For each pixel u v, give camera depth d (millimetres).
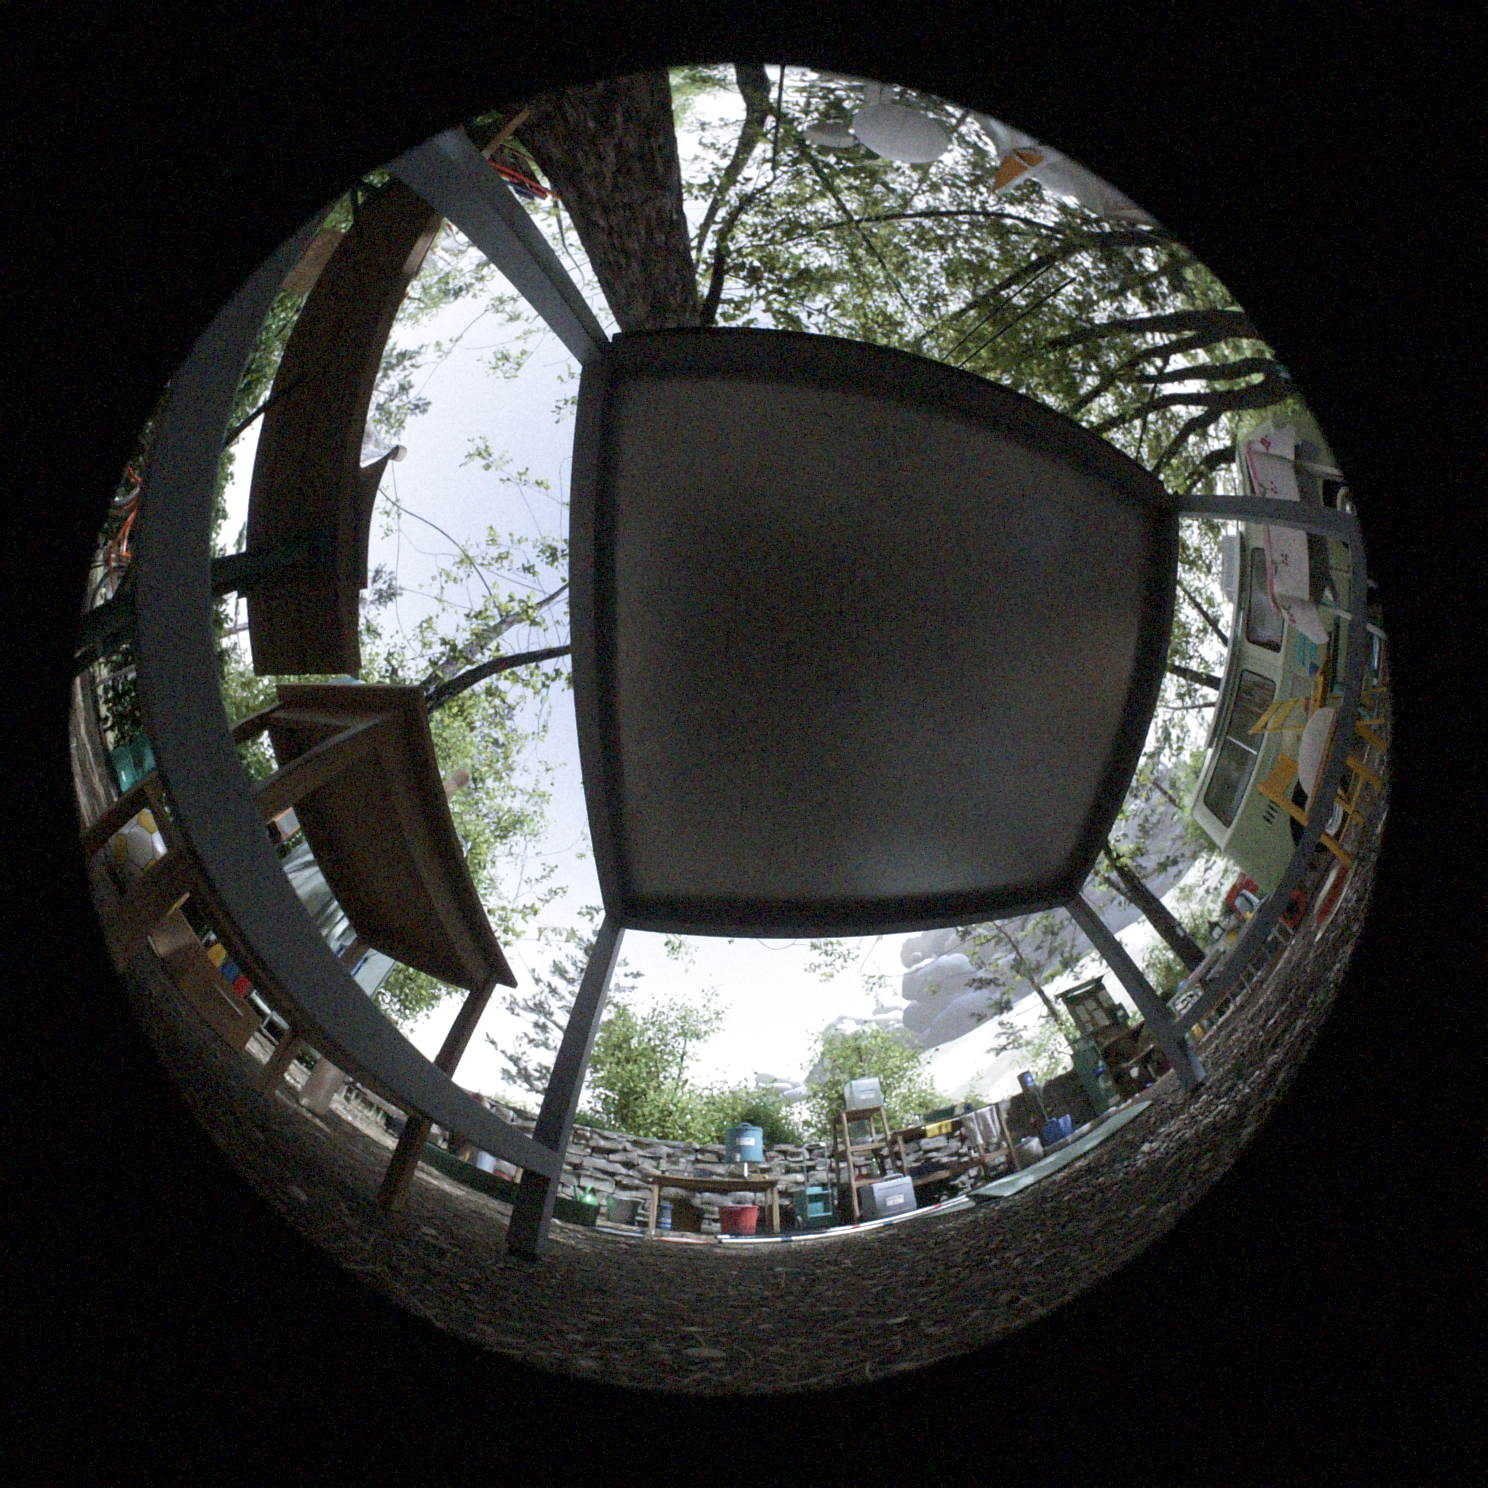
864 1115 2312
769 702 739
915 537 619
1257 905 679
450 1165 751
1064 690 710
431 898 404
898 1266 169
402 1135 201
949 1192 1461
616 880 844
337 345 132
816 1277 188
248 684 3086
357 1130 462
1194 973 1235
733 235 1327
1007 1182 497
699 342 456
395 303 137
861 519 613
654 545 638
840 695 731
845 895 915
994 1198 482
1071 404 4390
